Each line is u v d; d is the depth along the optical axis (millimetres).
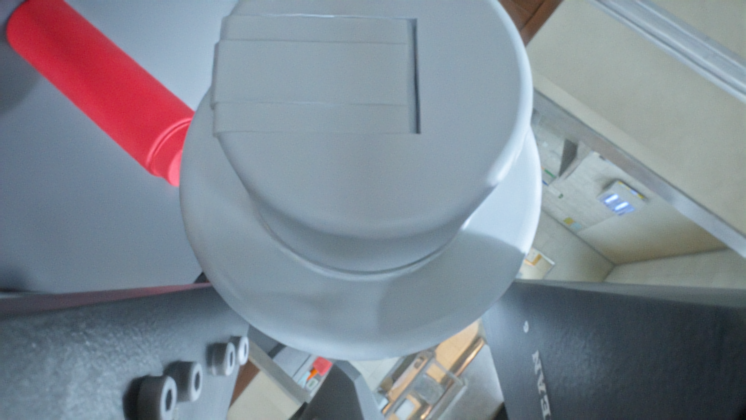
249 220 89
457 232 88
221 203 90
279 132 61
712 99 1726
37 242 570
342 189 60
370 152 61
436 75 64
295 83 63
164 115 360
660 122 1736
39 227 558
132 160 609
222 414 107
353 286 87
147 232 736
